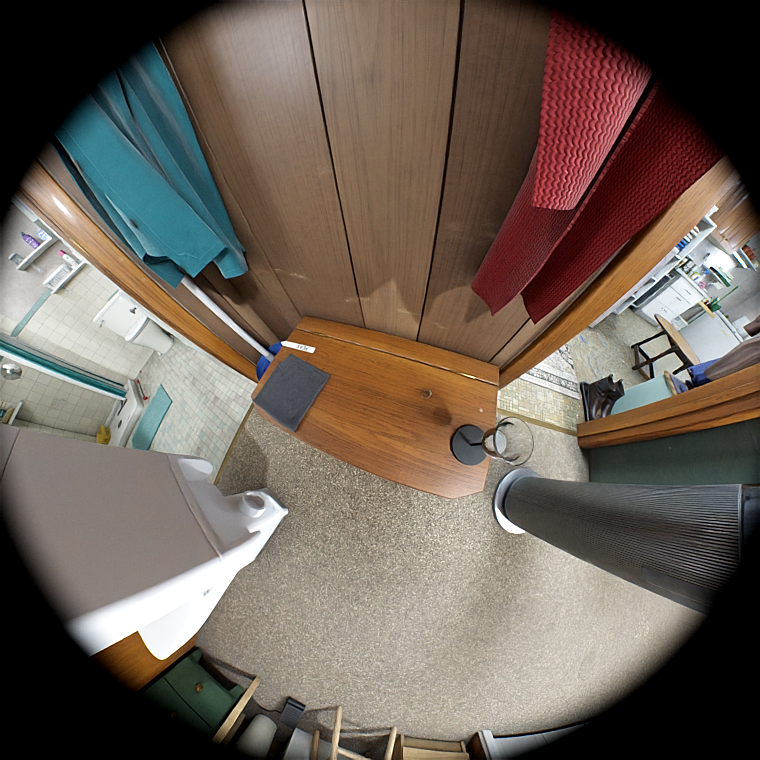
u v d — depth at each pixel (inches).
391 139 3.90
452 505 22.47
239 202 7.53
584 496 9.46
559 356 34.14
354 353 16.28
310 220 8.53
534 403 29.32
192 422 30.84
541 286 6.13
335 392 14.46
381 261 10.22
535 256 4.13
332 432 12.83
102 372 26.02
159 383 37.86
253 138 3.79
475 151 3.46
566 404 28.22
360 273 11.68
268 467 26.44
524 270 4.86
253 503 18.51
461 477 10.65
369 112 2.99
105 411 27.50
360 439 12.50
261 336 26.82
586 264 3.66
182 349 44.78
